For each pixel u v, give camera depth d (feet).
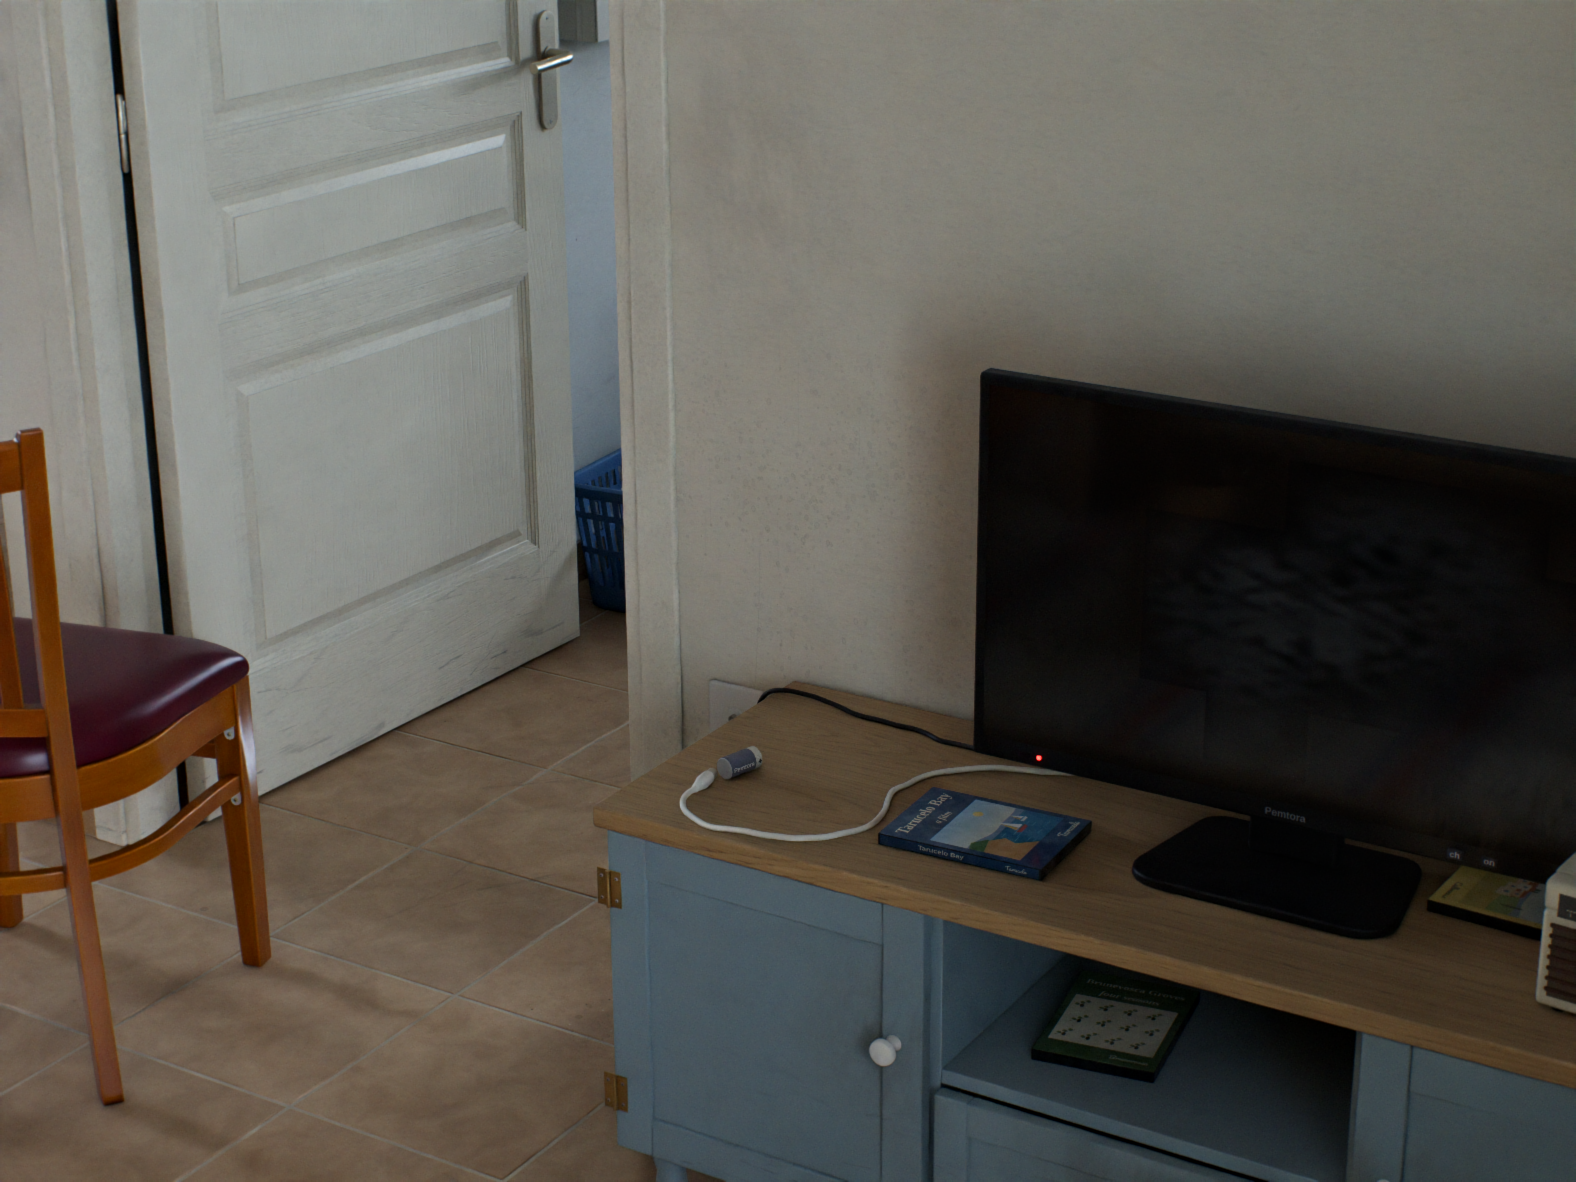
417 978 12.359
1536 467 8.478
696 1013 10.105
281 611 14.023
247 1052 11.754
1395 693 8.960
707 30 10.456
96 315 12.718
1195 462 9.089
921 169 10.148
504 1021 11.987
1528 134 8.924
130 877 13.333
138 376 13.093
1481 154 9.026
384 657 14.762
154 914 12.964
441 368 14.716
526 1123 11.201
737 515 11.074
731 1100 10.143
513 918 12.900
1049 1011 10.010
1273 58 9.303
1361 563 8.884
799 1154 10.047
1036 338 10.108
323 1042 11.829
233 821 12.201
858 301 10.466
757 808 9.973
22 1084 11.519
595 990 12.242
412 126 14.148
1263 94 9.360
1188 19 9.421
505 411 15.244
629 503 11.348
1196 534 9.168
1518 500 8.539
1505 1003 8.587
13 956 12.582
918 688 10.861
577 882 13.247
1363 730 9.061
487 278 14.884
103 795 11.234
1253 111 9.398
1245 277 9.598
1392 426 9.477
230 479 13.523
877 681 10.956
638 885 10.038
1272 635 9.130
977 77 9.913
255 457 13.652
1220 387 9.776
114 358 12.865
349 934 12.761
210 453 13.374
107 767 11.213
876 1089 9.760
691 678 11.455
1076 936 9.050
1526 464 8.492
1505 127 8.957
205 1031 11.925
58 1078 11.562
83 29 12.336
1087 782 10.164
